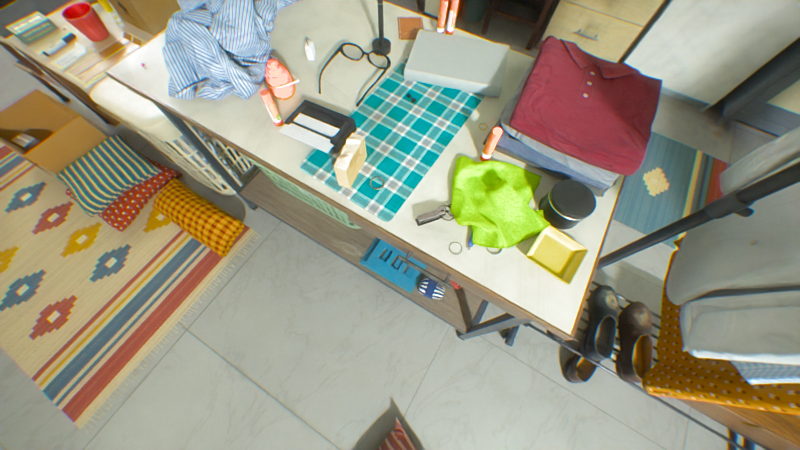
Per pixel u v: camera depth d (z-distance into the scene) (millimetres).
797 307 391
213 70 637
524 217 557
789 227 474
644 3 1471
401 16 834
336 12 837
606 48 1699
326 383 1101
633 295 1256
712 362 633
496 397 1090
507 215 562
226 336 1164
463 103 691
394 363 1133
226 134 647
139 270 1266
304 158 624
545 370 1130
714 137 1630
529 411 1073
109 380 1091
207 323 1184
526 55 772
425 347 1158
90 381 1089
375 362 1133
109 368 1108
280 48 769
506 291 512
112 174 1268
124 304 1206
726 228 573
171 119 868
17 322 1171
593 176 547
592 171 546
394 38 793
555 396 1094
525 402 1085
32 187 1429
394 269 1103
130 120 950
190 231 1219
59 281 1241
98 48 1162
